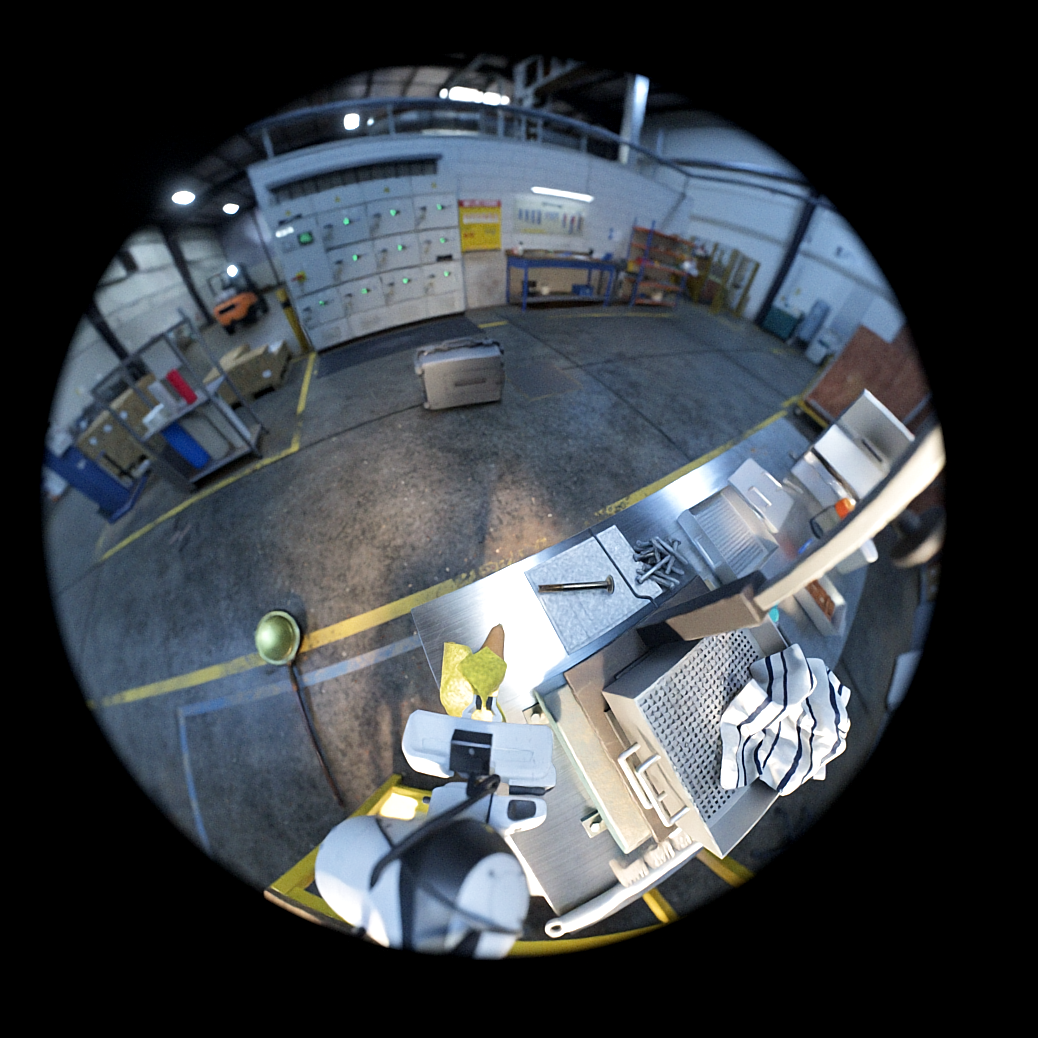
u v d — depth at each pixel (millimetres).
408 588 1262
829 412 1868
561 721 286
